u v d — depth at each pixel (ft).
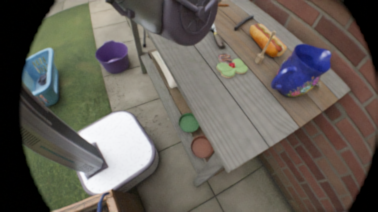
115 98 4.351
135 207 2.542
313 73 1.054
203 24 0.708
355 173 1.825
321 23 1.672
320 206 2.580
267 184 3.618
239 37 1.785
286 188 3.359
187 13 0.603
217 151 1.071
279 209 3.340
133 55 5.315
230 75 1.401
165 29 0.615
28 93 1.216
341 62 1.639
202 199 3.310
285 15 2.048
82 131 2.888
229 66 1.458
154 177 3.428
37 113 1.252
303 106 1.357
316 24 1.731
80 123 3.839
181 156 3.743
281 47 1.533
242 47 1.689
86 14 6.444
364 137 1.621
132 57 5.259
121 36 5.796
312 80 1.113
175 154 3.750
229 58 1.517
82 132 2.875
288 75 1.184
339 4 1.371
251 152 1.079
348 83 1.645
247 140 1.123
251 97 1.335
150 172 3.048
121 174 2.597
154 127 4.044
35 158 3.184
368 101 1.475
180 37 0.659
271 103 1.328
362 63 1.413
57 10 6.637
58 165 3.231
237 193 3.449
